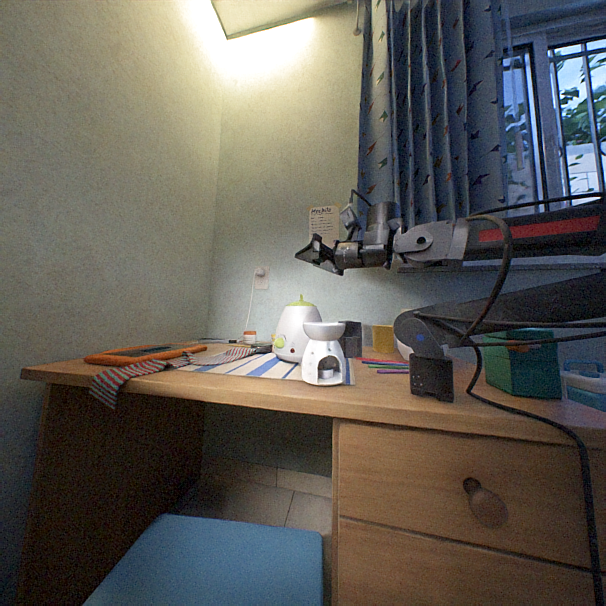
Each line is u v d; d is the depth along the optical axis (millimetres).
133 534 581
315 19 999
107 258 549
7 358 386
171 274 752
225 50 1087
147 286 661
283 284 892
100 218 533
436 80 722
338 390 308
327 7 992
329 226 876
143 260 647
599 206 213
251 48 1060
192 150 854
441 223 293
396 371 407
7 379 386
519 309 241
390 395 293
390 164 687
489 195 639
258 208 956
